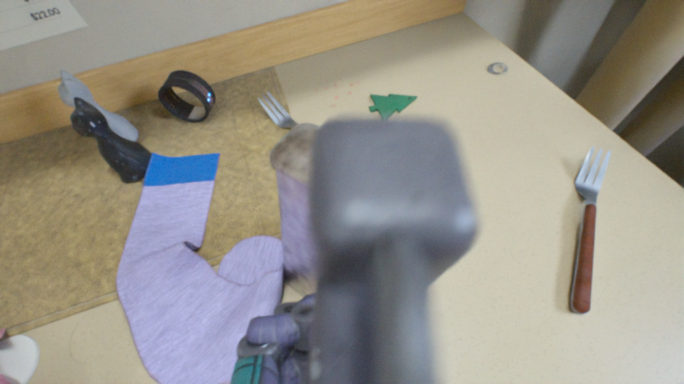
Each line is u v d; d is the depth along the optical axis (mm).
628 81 547
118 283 330
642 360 265
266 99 450
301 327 99
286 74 521
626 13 774
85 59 440
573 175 371
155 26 438
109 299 326
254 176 402
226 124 460
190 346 296
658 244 318
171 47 467
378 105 455
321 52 547
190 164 418
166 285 329
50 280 343
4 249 370
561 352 273
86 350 304
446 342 284
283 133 440
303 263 244
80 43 423
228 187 395
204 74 503
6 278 349
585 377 262
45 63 426
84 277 342
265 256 340
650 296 292
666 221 331
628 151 384
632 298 292
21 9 374
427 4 545
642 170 367
